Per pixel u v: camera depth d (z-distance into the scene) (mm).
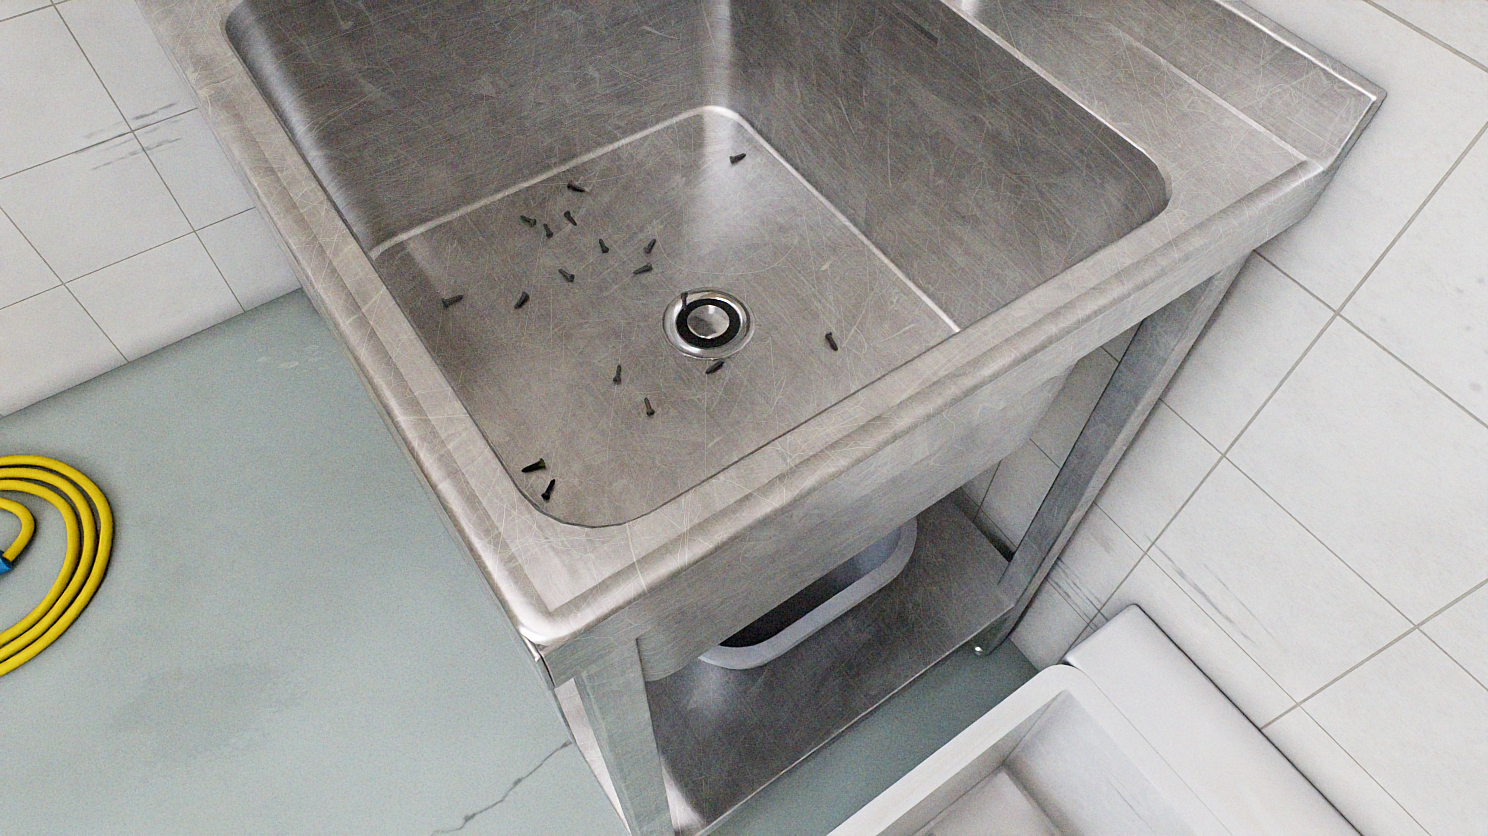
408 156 950
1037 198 788
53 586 1431
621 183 1057
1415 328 685
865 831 975
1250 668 1007
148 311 1629
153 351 1689
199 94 695
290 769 1308
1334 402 770
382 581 1460
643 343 936
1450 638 784
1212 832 980
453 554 1487
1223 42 688
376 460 1577
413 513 1524
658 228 1021
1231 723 1041
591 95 1028
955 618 1230
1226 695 1062
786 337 943
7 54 1254
